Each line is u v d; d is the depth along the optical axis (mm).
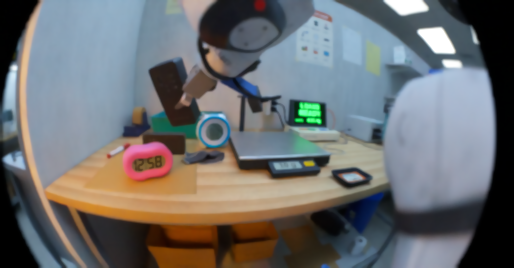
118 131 682
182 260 638
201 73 270
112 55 543
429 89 57
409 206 60
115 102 637
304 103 918
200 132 596
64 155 301
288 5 157
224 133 633
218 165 503
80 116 386
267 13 131
